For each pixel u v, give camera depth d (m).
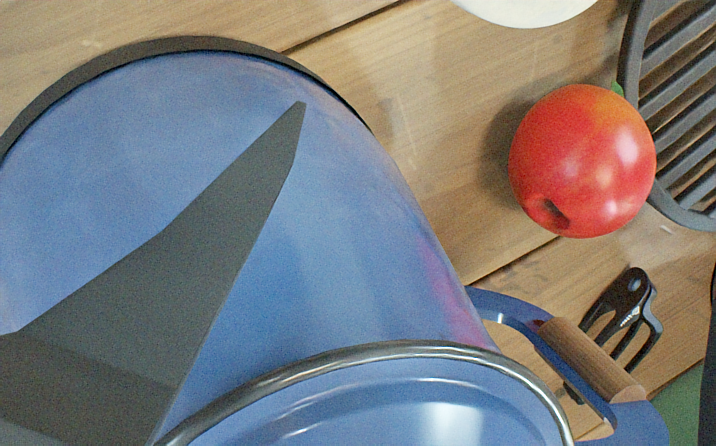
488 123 0.367
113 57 0.298
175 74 0.278
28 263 0.240
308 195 0.225
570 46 0.367
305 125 0.260
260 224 0.107
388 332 0.179
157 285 0.094
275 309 0.186
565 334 0.301
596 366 0.283
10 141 0.290
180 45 0.299
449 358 0.174
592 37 0.369
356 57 0.338
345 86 0.341
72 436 0.064
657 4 0.352
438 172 0.368
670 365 0.464
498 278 0.399
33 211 0.251
